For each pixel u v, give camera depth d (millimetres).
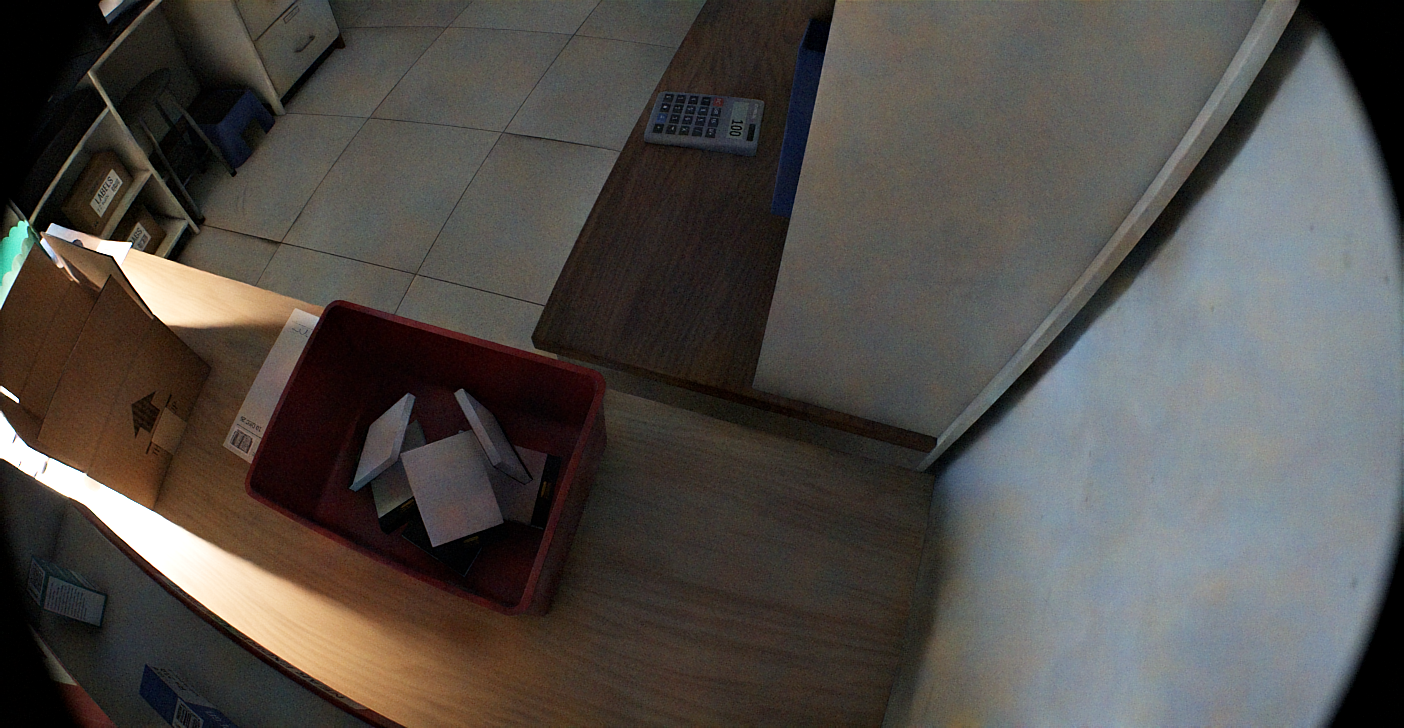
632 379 711
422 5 2428
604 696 561
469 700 550
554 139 2010
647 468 660
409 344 612
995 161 330
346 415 648
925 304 468
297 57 2020
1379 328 129
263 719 285
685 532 633
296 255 1802
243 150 1974
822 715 558
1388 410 119
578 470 554
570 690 561
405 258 1797
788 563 623
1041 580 392
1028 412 504
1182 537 247
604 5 2378
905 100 315
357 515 619
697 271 733
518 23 2322
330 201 1899
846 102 329
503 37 2278
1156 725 209
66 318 584
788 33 944
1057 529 393
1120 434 341
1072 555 360
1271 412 198
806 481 659
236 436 649
